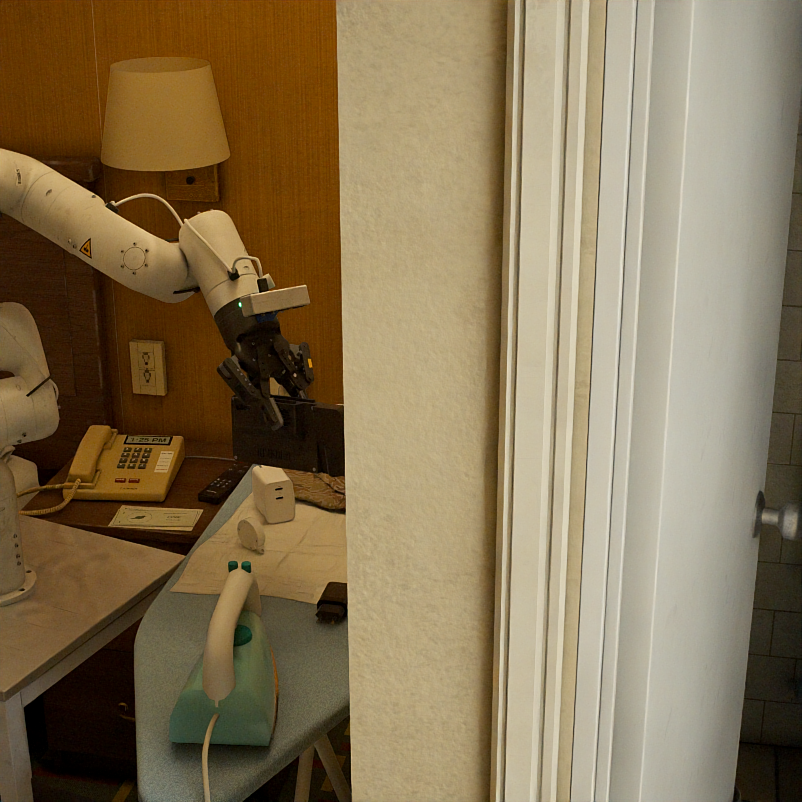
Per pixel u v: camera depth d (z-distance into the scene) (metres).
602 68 1.092
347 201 1.169
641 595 1.357
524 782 1.317
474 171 1.140
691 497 1.469
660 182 1.217
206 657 1.654
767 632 3.061
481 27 1.099
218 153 2.731
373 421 1.234
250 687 1.675
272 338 1.938
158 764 1.661
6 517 2.115
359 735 1.352
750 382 1.769
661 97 1.193
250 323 1.903
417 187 1.153
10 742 1.959
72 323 3.072
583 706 1.293
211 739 1.676
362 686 1.332
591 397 1.188
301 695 1.791
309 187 2.910
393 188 1.158
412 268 1.178
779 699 3.112
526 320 1.159
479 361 1.196
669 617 1.444
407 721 1.336
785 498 2.946
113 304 3.090
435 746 1.340
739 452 1.761
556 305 1.156
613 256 1.142
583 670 1.280
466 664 1.302
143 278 1.904
